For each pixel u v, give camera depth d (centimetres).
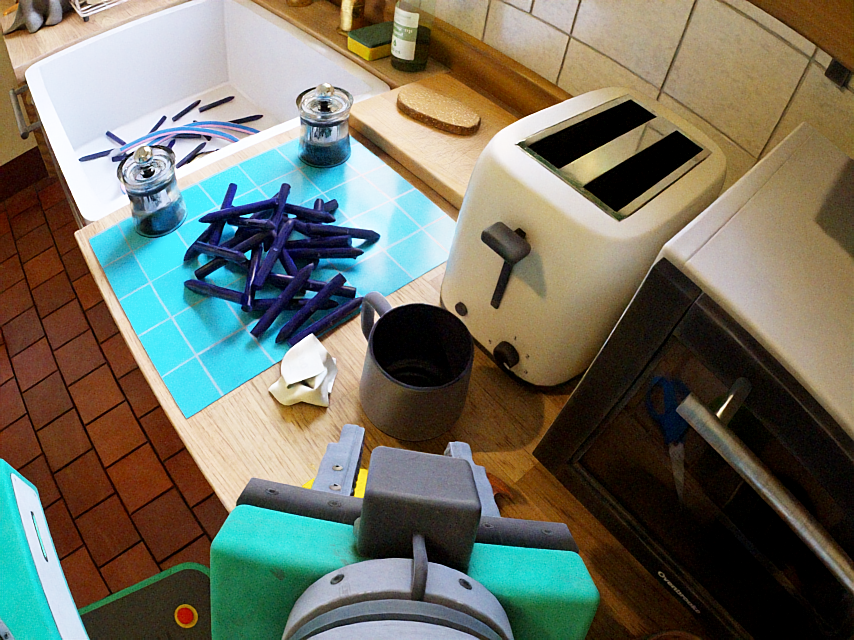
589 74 69.4
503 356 48.3
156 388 47.1
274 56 98.2
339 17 93.8
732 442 22.5
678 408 23.9
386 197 64.5
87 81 92.5
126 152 101.6
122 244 56.3
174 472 131.8
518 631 14.1
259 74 106.5
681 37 55.9
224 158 66.2
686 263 26.6
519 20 73.0
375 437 47.3
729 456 22.5
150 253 56.0
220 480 43.2
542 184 39.5
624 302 43.5
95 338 151.9
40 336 148.4
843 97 43.5
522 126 43.7
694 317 26.1
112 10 94.5
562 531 18.0
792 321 25.2
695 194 41.9
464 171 65.6
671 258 27.1
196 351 49.8
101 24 90.2
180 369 48.5
